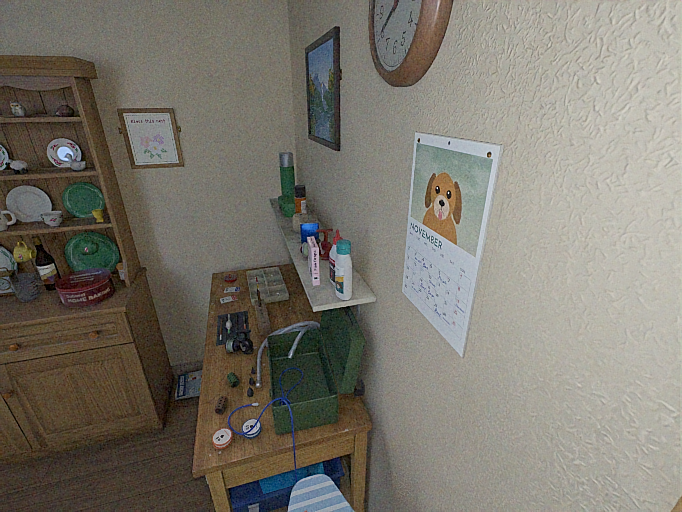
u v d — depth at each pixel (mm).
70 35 1528
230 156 1925
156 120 1747
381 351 1002
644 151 294
